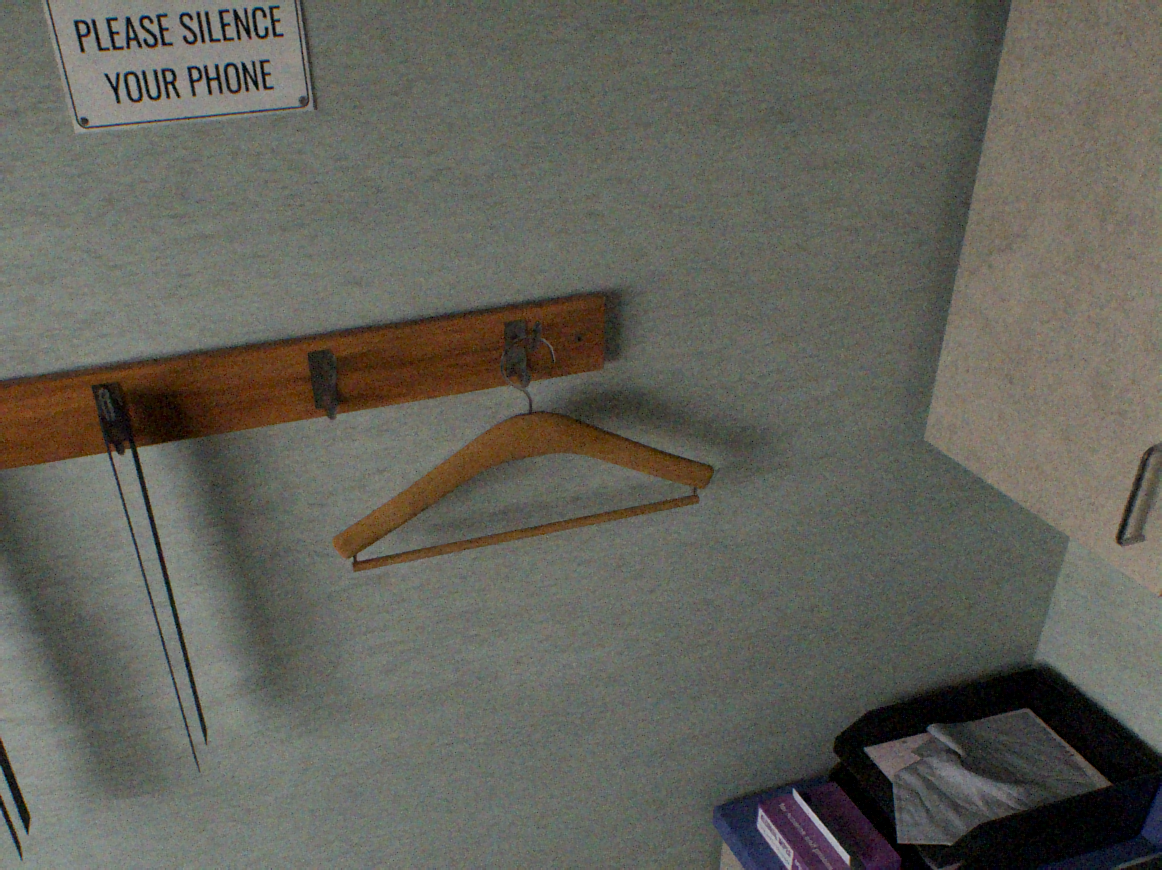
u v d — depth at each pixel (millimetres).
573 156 1131
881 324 1365
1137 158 1062
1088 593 1681
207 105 997
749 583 1530
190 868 1484
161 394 1107
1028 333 1237
